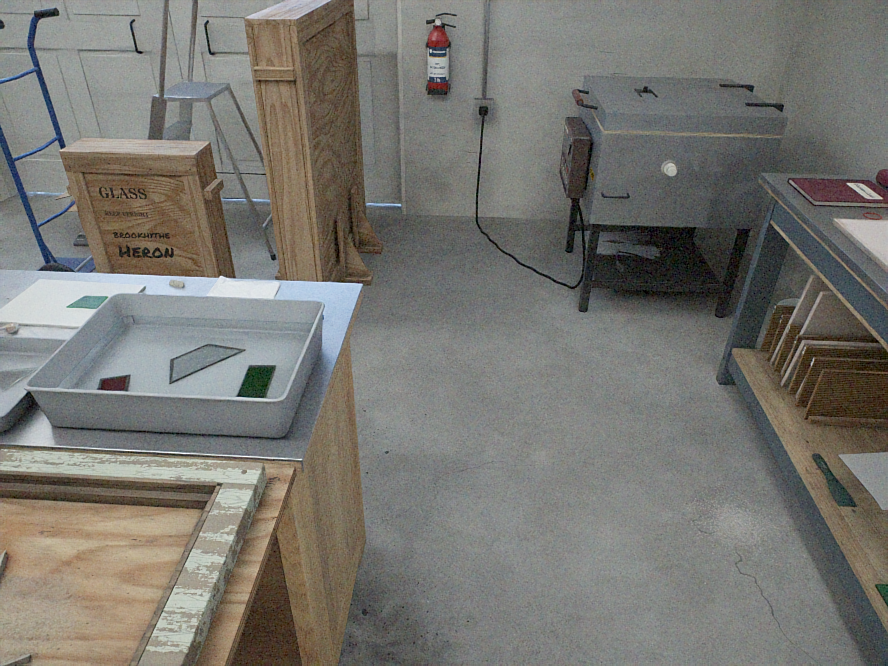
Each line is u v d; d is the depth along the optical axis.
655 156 2.435
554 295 2.965
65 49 3.486
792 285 3.031
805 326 2.029
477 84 3.336
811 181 1.921
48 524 0.816
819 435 1.926
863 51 2.543
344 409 1.414
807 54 2.982
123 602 0.725
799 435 1.925
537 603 1.634
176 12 3.348
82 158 2.494
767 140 2.376
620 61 3.232
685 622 1.593
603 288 2.776
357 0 3.266
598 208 2.562
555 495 1.940
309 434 0.990
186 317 1.198
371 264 3.212
